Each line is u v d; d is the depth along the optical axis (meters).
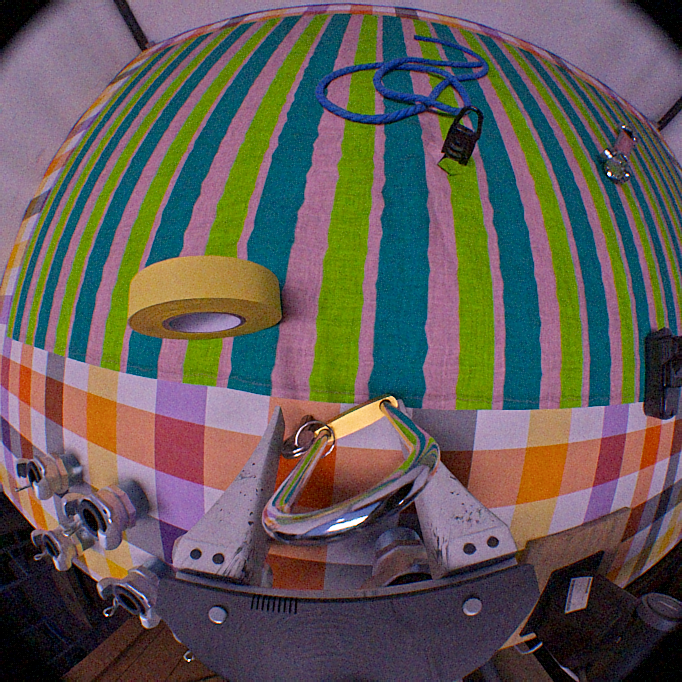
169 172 0.214
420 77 0.230
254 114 0.223
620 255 0.189
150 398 0.181
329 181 0.203
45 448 0.174
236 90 0.234
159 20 0.246
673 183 0.215
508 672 0.379
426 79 0.229
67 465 0.154
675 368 0.133
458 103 0.221
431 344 0.181
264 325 0.168
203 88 0.241
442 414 0.175
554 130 0.217
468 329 0.182
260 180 0.206
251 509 0.093
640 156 0.220
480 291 0.186
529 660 0.401
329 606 0.054
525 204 0.197
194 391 0.181
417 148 0.199
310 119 0.217
